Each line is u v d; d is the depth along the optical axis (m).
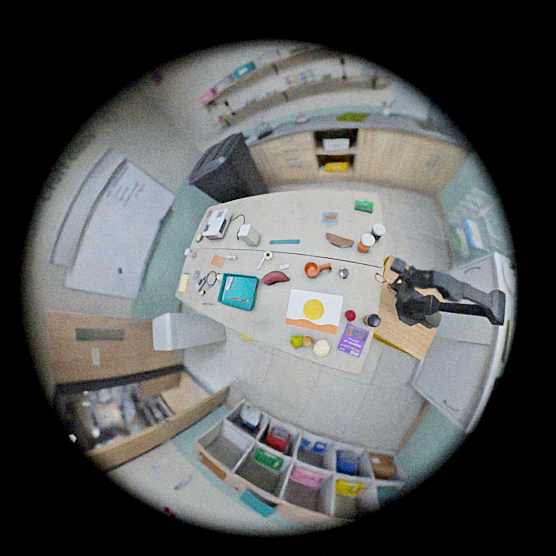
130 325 1.192
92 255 0.801
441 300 0.372
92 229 0.721
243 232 0.777
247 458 0.709
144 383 1.355
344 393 1.001
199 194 2.061
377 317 0.438
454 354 0.361
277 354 1.398
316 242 0.723
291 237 0.798
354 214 0.650
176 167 1.436
